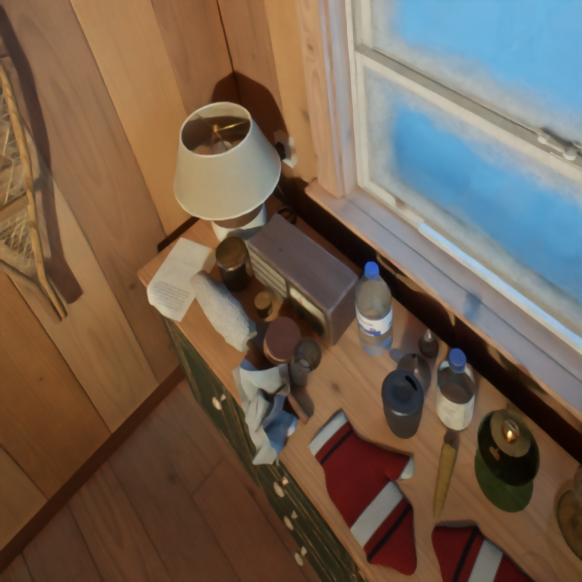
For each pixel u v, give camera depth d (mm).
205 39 1709
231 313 1553
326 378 1492
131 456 2151
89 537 2010
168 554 1954
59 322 1651
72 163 1544
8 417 1740
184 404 2250
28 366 1717
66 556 1985
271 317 1617
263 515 1994
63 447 1960
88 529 2024
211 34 1719
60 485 2022
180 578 1913
